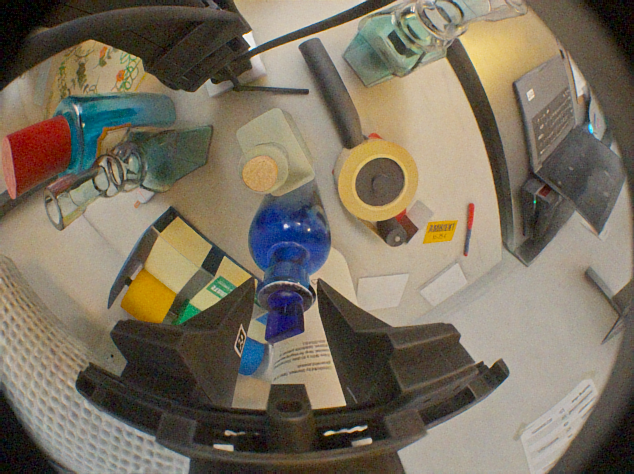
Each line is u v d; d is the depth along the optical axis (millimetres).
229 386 67
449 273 414
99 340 190
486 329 380
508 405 206
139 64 144
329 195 302
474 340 386
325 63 168
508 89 198
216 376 57
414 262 394
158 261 257
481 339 373
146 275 259
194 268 269
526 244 398
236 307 82
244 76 187
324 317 105
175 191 270
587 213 158
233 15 59
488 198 323
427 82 212
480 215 344
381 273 400
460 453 193
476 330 399
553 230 336
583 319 165
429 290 438
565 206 321
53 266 150
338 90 186
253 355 353
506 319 352
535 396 168
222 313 73
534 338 261
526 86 177
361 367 64
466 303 470
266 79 204
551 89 161
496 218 353
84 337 162
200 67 95
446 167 286
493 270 463
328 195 302
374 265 386
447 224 347
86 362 73
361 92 223
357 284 411
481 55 172
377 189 241
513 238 398
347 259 372
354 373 69
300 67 199
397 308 477
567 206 314
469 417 253
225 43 87
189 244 275
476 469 132
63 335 65
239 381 413
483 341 366
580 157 181
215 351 59
